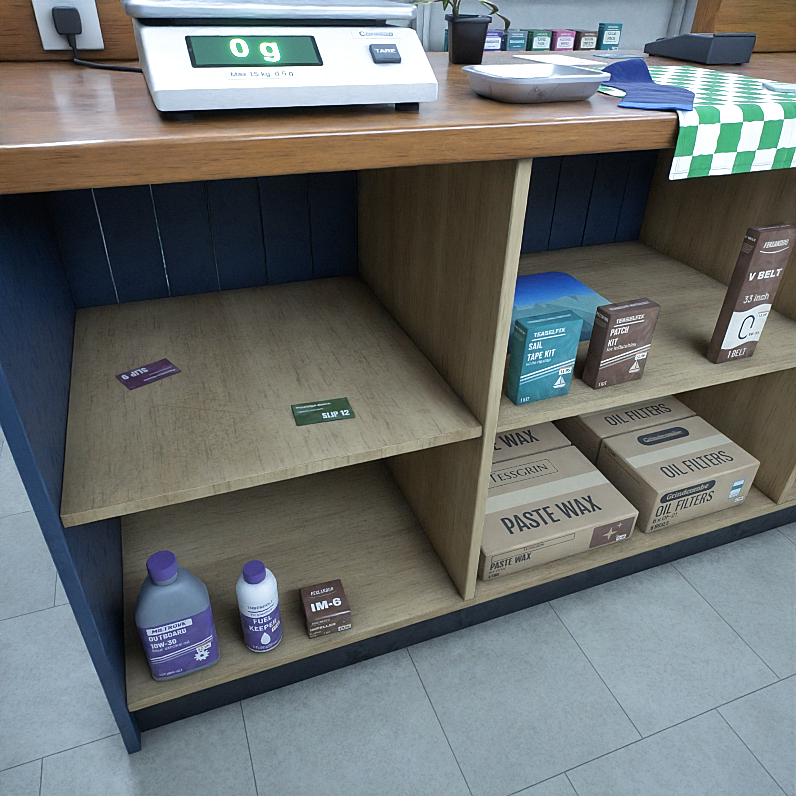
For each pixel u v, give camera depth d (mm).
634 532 1289
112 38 989
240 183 1203
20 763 1001
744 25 1374
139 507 790
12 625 1209
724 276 1391
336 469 1427
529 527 1192
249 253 1279
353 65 664
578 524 1202
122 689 956
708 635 1231
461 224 883
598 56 1258
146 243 1198
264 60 637
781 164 821
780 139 802
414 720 1076
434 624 1185
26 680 1117
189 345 1107
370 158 637
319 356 1087
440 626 1195
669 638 1223
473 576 1106
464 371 960
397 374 1045
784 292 1263
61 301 1067
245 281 1307
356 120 651
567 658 1181
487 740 1051
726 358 1102
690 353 1130
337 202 1290
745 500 1377
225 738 1042
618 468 1325
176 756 1016
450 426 928
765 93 885
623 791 990
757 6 1362
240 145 587
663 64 1170
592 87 781
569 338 945
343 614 1056
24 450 687
